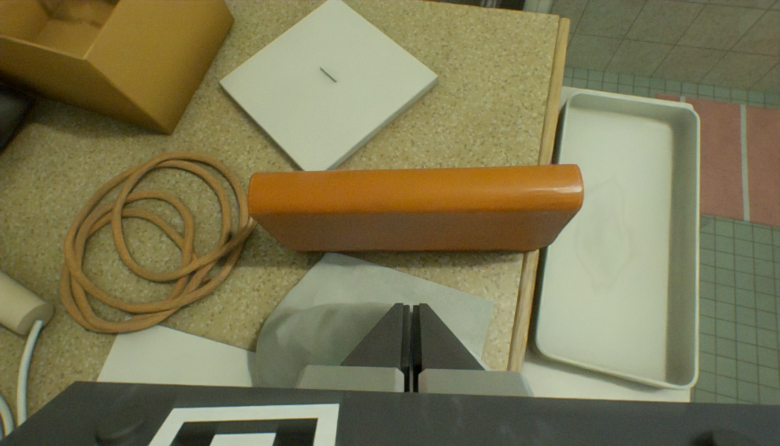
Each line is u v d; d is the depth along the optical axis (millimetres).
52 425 58
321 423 57
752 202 1217
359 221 258
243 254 354
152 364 325
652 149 400
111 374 325
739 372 1072
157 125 390
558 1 1229
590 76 1429
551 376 342
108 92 350
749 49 1216
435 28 420
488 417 57
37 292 361
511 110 377
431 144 373
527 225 259
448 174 241
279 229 276
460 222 256
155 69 364
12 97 402
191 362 322
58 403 62
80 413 60
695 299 326
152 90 368
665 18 1193
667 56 1309
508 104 380
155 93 372
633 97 426
